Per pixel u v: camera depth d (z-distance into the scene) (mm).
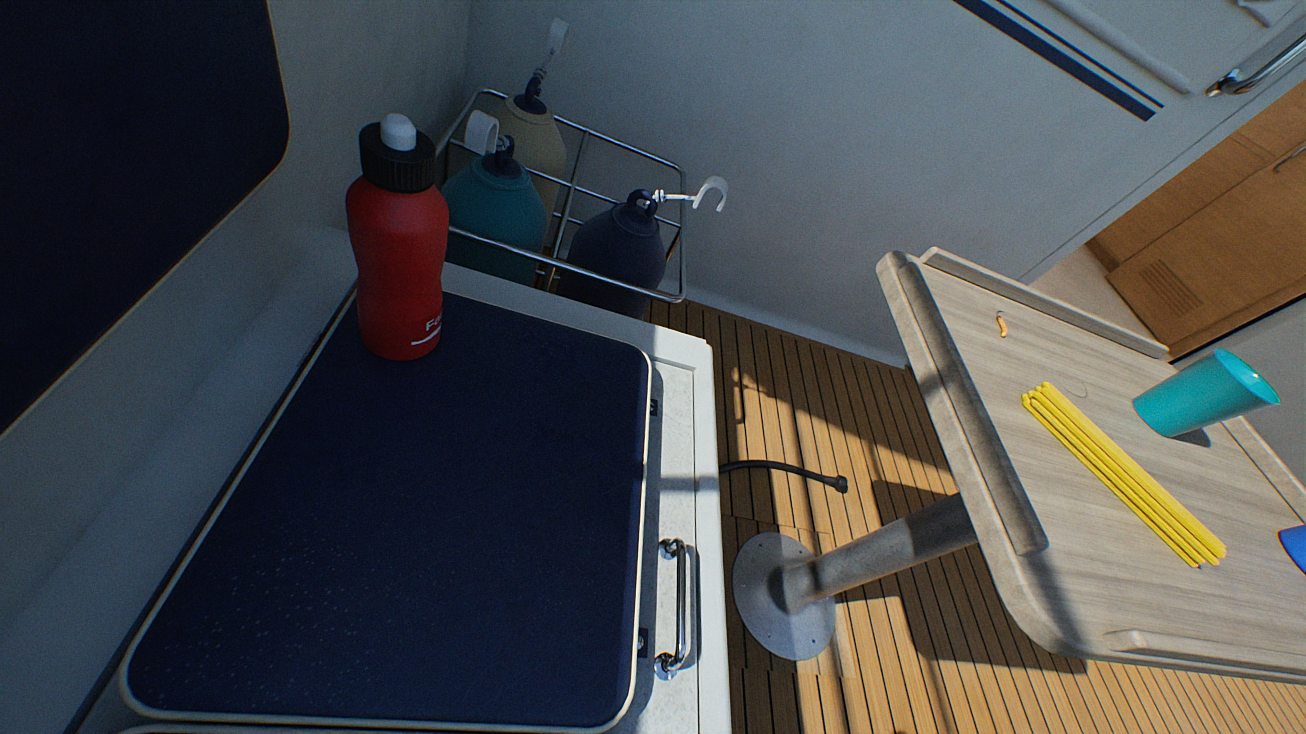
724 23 958
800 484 1234
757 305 1555
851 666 1006
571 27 968
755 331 1531
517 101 900
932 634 1125
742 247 1379
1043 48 979
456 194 767
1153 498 442
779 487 1202
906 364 1772
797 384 1460
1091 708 1179
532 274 923
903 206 1266
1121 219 3631
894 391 1637
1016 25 950
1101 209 1261
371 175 344
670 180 1222
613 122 1113
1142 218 3503
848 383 1562
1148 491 441
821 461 1311
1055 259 1382
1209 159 3225
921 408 1640
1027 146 1136
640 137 1138
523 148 914
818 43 981
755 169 1195
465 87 1060
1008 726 1062
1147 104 1059
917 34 965
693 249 1388
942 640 1126
